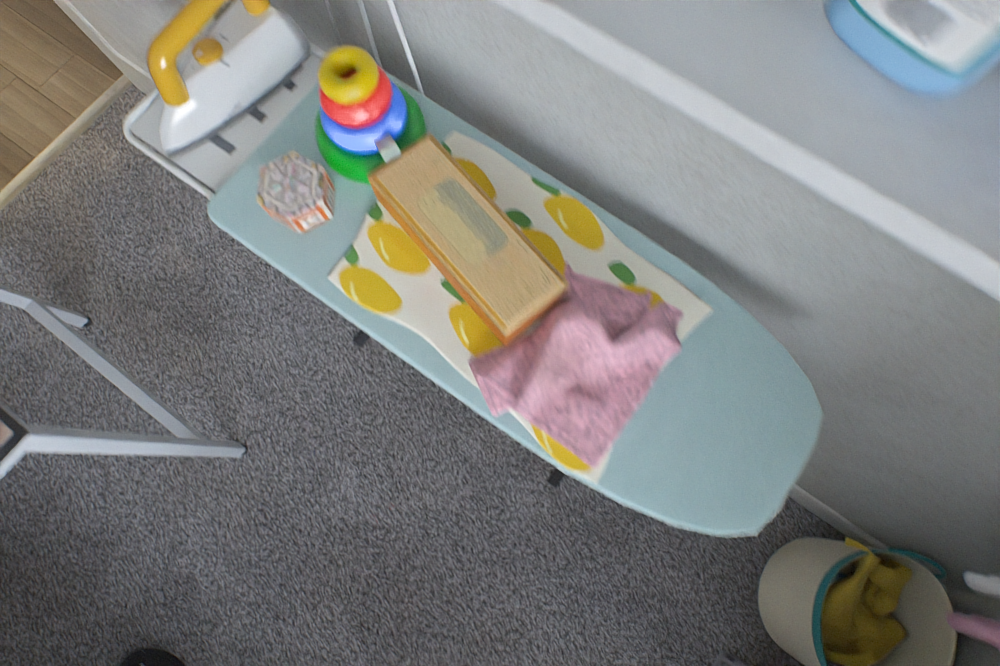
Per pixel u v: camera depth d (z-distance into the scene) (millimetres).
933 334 618
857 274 611
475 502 1484
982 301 535
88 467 1497
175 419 1316
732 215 658
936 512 1020
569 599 1428
